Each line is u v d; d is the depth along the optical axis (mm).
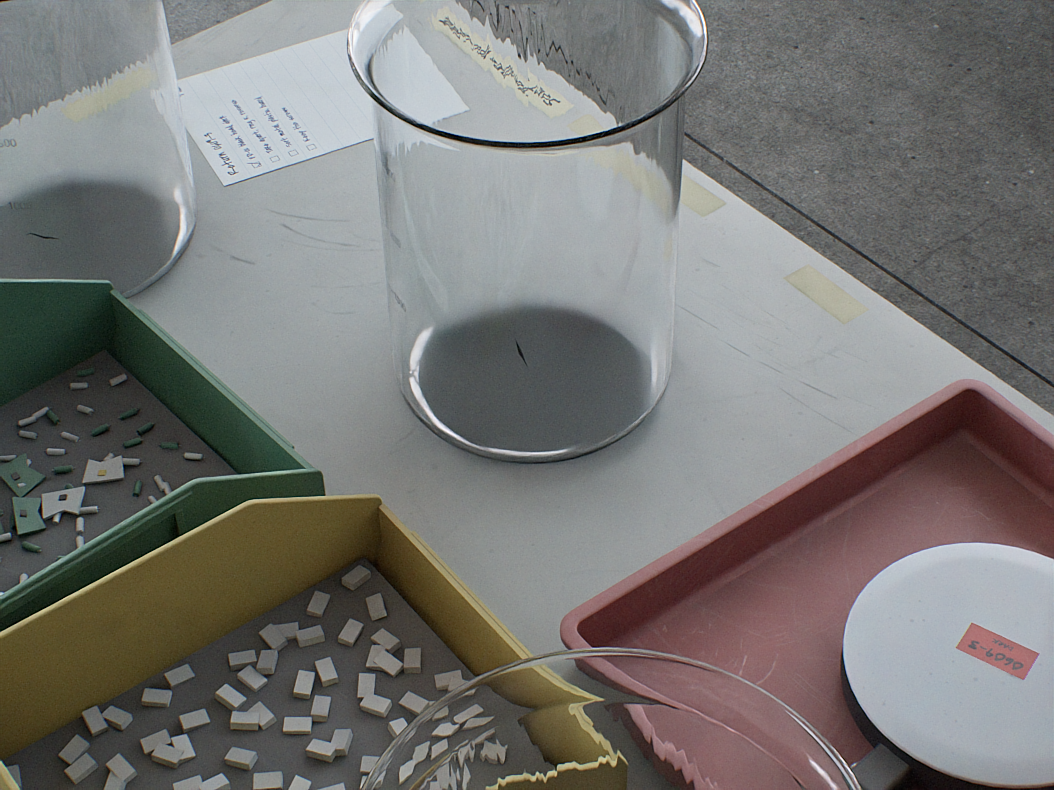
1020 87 2323
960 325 2031
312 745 781
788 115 2290
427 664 812
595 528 887
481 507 897
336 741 782
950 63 2359
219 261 1021
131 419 925
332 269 1016
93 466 900
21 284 900
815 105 2303
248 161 1080
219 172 1074
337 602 837
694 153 2242
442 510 896
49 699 778
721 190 1057
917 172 2211
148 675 808
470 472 912
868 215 2159
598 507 896
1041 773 756
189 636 810
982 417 909
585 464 915
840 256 2111
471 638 816
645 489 903
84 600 757
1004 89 2321
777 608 849
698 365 961
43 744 787
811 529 880
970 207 2166
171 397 933
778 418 934
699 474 909
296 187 1064
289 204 1054
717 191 1056
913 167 2218
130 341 949
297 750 783
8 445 914
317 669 808
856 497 892
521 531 886
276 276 1012
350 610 833
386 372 961
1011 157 2228
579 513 893
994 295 2063
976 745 764
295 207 1052
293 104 1117
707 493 901
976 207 2166
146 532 790
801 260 1015
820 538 877
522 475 911
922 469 905
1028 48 2379
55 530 876
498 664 805
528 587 863
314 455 922
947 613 809
